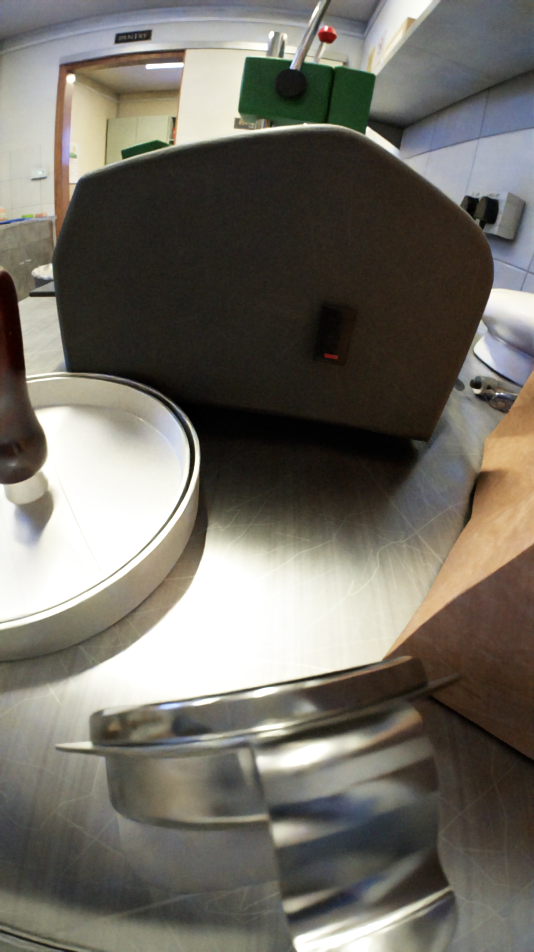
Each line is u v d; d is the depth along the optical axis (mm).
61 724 67
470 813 58
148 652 85
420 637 73
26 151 1775
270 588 105
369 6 982
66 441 134
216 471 140
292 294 125
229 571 107
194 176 99
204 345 142
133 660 82
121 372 152
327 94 272
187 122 1736
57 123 1662
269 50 246
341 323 127
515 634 51
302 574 110
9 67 1238
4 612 79
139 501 116
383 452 165
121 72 2235
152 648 86
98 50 1272
